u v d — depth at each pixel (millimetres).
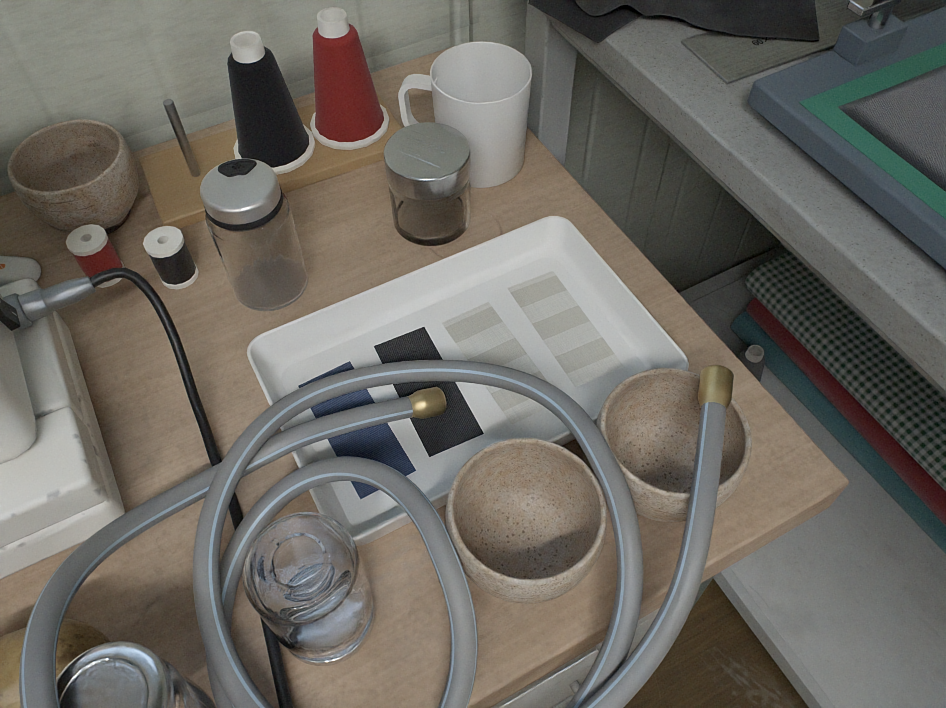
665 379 487
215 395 553
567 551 465
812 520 1108
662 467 501
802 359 1169
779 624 1025
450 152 587
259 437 470
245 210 514
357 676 443
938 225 459
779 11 633
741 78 587
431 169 576
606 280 581
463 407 538
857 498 1126
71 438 455
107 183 595
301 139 667
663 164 1157
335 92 648
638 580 417
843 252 490
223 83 722
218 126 722
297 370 561
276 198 529
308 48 738
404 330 580
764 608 1038
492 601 466
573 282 604
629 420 506
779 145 546
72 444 453
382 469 444
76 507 451
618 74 627
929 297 466
